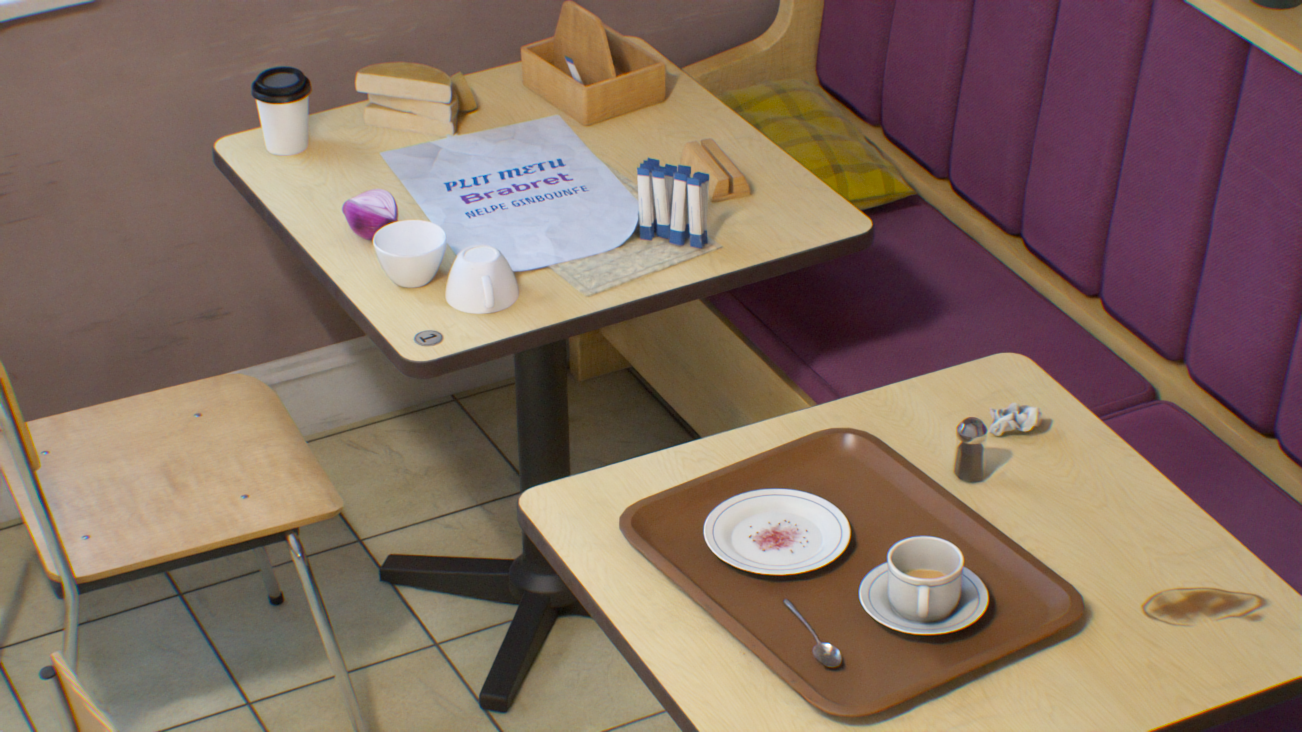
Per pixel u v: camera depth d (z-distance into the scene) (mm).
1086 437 3381
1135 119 3955
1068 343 4092
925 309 4183
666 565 3142
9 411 3467
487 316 3634
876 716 2951
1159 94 3901
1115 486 3295
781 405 4243
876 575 3120
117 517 3772
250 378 4066
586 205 3863
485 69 4566
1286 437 3782
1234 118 3808
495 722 4098
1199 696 2970
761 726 2941
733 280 3725
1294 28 3612
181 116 4349
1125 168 3997
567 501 3286
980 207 4381
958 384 3483
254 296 4573
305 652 4241
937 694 2980
